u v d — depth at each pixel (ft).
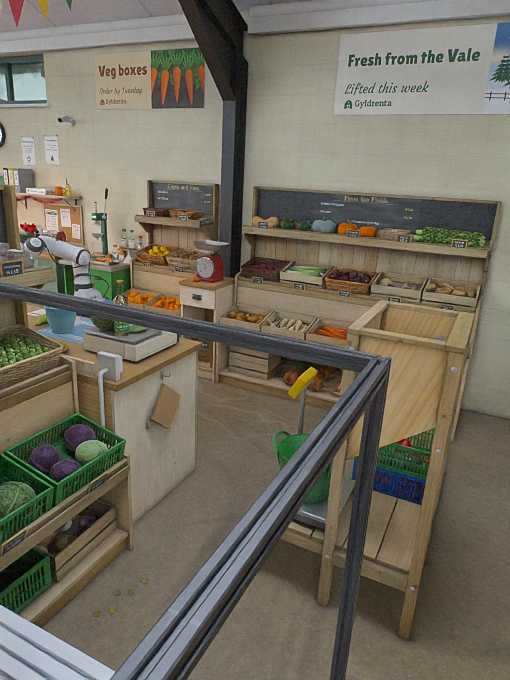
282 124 14.094
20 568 7.139
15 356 7.064
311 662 6.423
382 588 7.650
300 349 1.999
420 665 6.458
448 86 12.039
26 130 18.375
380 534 7.264
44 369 7.362
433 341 5.618
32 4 15.501
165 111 15.626
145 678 0.658
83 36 15.944
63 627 6.733
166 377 8.858
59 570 6.983
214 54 12.598
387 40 12.358
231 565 0.851
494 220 12.168
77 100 17.004
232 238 15.477
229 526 8.826
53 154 18.091
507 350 13.039
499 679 6.327
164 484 9.469
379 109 12.856
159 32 14.749
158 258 15.925
